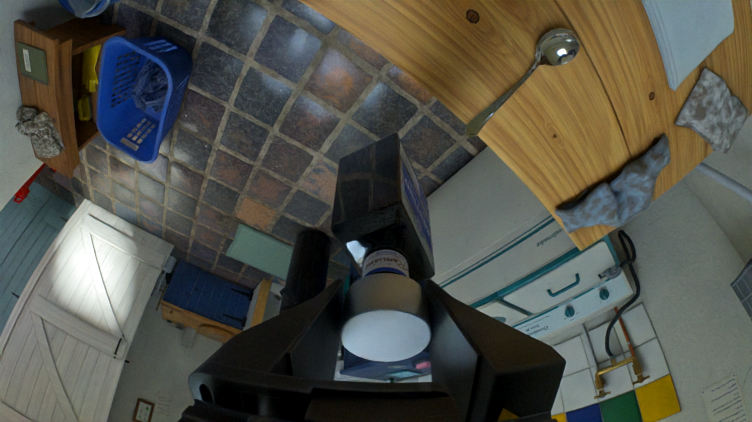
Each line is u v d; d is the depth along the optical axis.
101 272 1.435
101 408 0.970
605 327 0.792
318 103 1.144
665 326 0.582
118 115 0.957
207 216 1.708
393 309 0.098
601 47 0.207
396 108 1.155
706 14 0.114
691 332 0.482
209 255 2.068
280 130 1.241
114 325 1.318
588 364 0.782
